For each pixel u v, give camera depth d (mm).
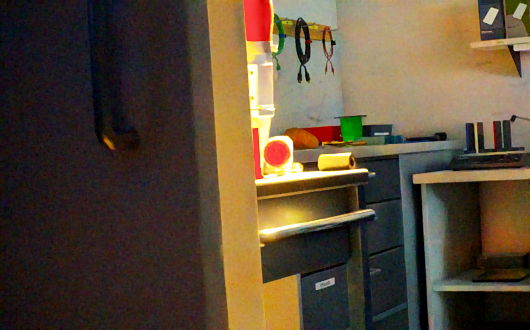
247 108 1096
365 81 3753
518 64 3408
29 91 1018
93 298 987
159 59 928
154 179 939
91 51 906
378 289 2828
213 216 934
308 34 3455
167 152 929
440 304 3127
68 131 992
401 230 2995
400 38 3669
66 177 997
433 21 3598
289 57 3453
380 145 2853
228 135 1059
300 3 3545
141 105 942
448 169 3087
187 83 913
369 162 2811
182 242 926
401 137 3106
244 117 1089
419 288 3106
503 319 3490
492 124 3504
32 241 1027
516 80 3449
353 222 1441
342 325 2614
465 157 3105
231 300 1049
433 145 3232
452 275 3236
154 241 943
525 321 3447
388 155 2939
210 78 940
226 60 1062
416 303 3079
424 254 3155
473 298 3418
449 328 3193
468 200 3411
